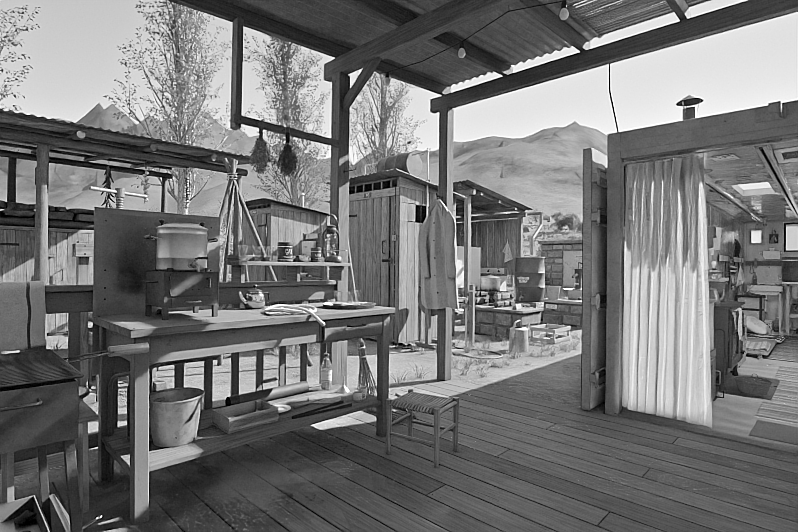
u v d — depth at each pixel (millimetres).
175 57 10022
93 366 2137
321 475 2217
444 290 4010
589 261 3243
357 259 6424
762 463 2369
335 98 3234
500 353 5326
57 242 6314
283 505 1932
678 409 2931
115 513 1840
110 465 2103
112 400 2133
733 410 3275
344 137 3234
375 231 6172
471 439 2703
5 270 5903
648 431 2847
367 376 3418
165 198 7511
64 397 1076
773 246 7677
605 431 2846
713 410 3276
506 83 3685
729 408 3322
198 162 5314
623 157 3197
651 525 1796
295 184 12744
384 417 2732
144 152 4894
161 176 7467
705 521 1822
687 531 1752
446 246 3967
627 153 3178
